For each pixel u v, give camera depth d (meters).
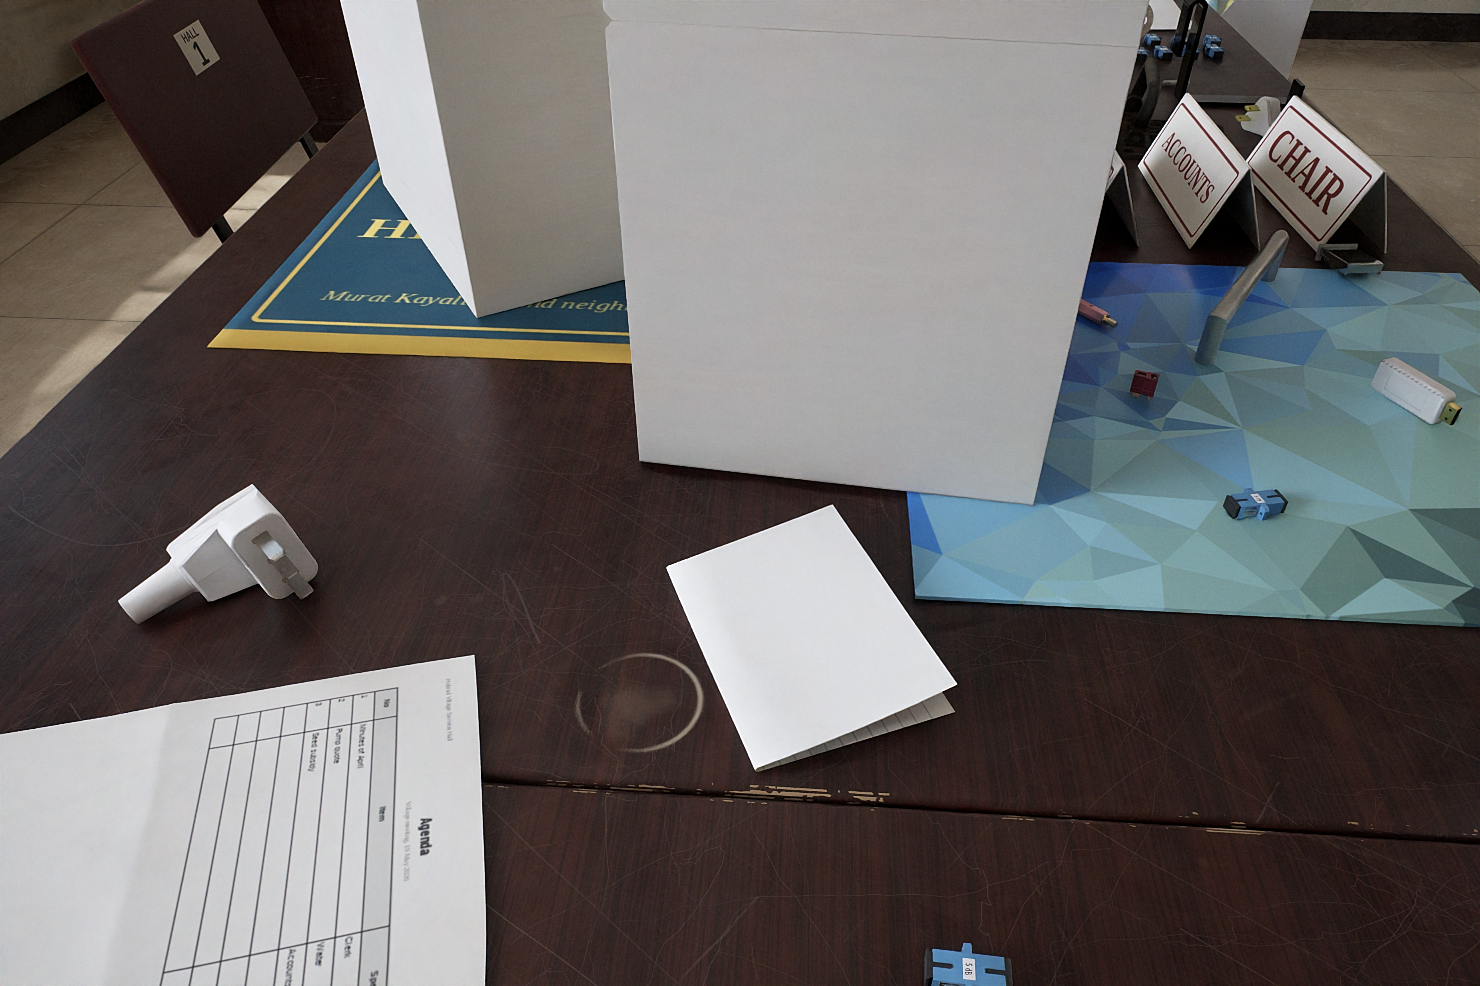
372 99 0.916
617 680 0.530
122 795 0.475
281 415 0.715
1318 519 0.622
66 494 0.648
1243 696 0.522
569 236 0.815
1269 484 0.648
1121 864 0.450
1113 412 0.709
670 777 0.485
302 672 0.535
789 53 0.492
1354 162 0.890
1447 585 0.578
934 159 0.511
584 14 0.722
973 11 0.466
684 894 0.439
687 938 0.424
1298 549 0.601
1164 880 0.444
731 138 0.523
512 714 0.514
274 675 0.534
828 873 0.447
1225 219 0.957
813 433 0.628
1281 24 1.823
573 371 0.758
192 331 0.804
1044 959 0.417
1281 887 0.441
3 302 2.382
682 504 0.640
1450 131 3.204
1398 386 0.710
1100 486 0.647
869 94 0.497
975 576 0.584
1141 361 0.760
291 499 0.644
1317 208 0.917
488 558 0.602
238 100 1.391
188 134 1.278
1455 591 0.574
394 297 0.843
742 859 0.452
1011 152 0.502
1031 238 0.527
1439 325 0.799
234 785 0.480
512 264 0.805
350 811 0.469
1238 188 0.915
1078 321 0.805
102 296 2.403
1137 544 0.605
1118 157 0.881
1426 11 3.881
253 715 0.511
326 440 0.692
